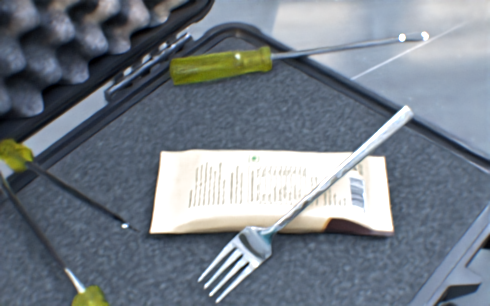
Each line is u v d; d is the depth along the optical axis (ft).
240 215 1.636
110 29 2.036
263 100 1.988
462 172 1.789
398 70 2.637
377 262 1.622
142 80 2.038
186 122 1.942
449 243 1.648
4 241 1.699
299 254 1.645
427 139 1.867
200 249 1.665
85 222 1.729
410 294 1.563
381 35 2.776
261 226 1.647
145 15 2.001
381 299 1.558
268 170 1.708
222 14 2.900
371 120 1.922
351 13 2.875
